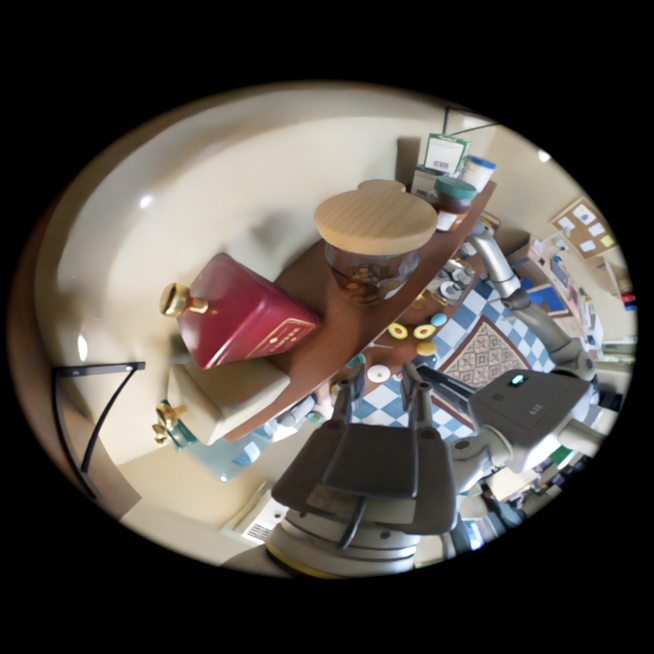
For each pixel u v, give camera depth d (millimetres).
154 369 139
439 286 528
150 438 192
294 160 56
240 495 262
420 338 514
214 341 71
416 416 66
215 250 109
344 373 626
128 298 67
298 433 1061
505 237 583
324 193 118
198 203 56
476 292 1090
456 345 1146
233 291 69
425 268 152
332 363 178
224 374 121
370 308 170
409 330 562
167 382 177
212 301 74
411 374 113
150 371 133
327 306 186
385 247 50
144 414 148
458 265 491
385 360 582
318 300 190
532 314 158
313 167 72
